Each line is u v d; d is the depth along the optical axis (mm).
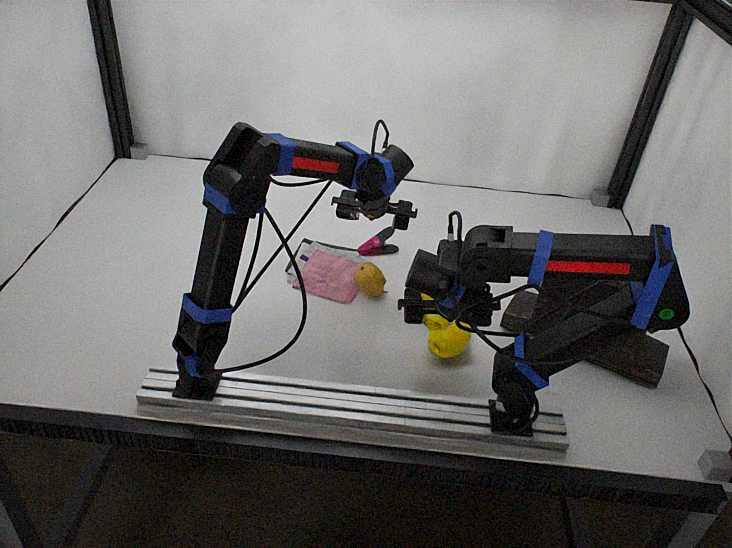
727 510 2071
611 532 1977
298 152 952
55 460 2045
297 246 1520
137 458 2071
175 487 1996
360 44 1601
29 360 1167
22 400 1092
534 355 960
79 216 1557
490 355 1263
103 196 1639
